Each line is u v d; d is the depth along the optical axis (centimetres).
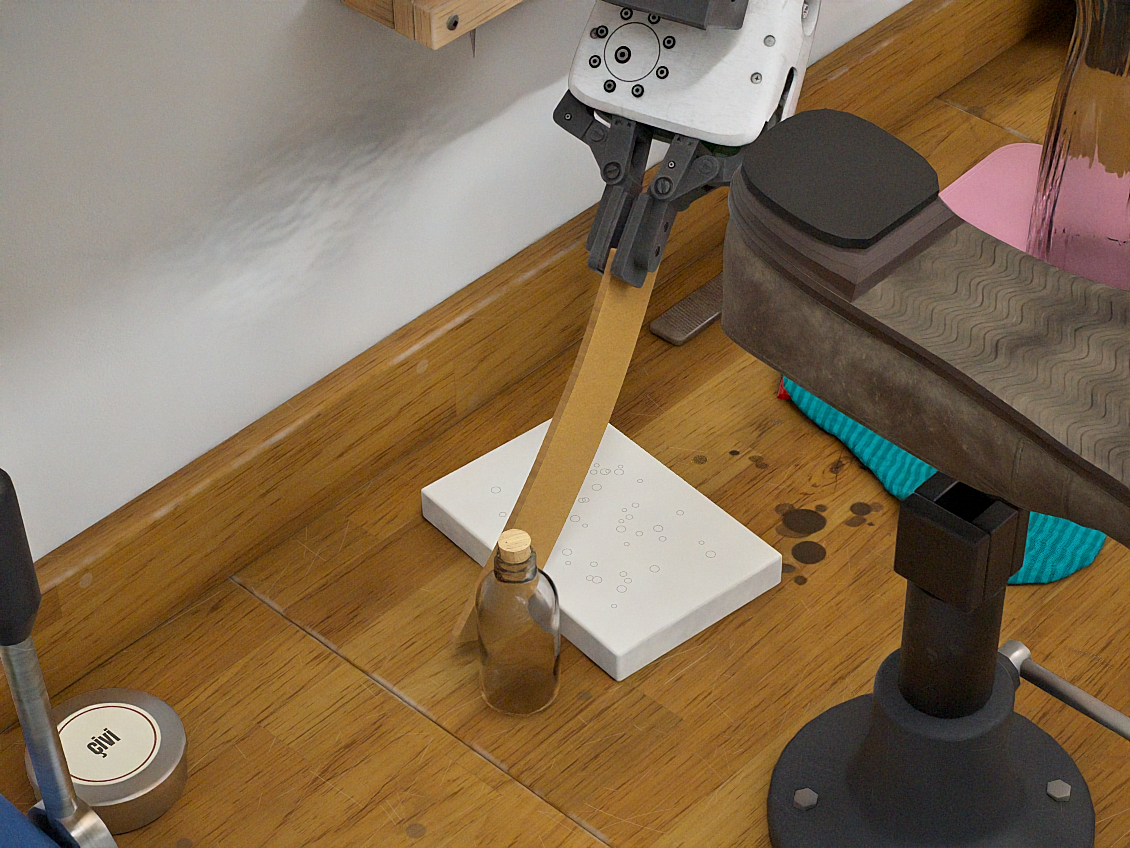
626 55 119.0
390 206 131.7
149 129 116.3
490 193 137.6
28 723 86.3
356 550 133.3
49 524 123.2
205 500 127.4
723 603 128.2
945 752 111.2
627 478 134.2
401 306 136.2
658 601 127.2
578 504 132.7
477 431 140.4
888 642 127.6
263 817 119.6
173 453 127.6
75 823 88.9
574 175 142.6
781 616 129.1
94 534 124.2
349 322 133.5
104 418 122.7
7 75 108.6
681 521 131.6
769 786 120.5
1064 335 97.0
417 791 120.6
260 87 120.6
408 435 137.8
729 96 117.2
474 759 122.1
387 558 132.8
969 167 158.8
